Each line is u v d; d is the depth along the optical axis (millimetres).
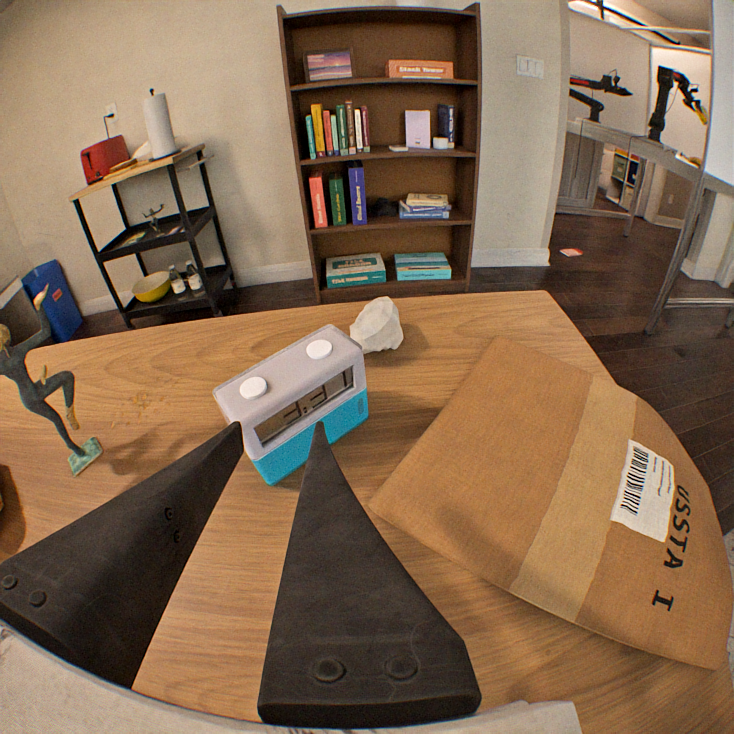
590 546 170
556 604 149
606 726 80
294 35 1084
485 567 174
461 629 151
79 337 1790
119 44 916
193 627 153
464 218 1548
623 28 1167
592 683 107
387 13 916
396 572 60
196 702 115
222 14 957
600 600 143
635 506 182
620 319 1557
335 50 1078
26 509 197
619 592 143
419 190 1669
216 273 1866
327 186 1629
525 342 321
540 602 152
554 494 202
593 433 232
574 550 171
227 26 1010
